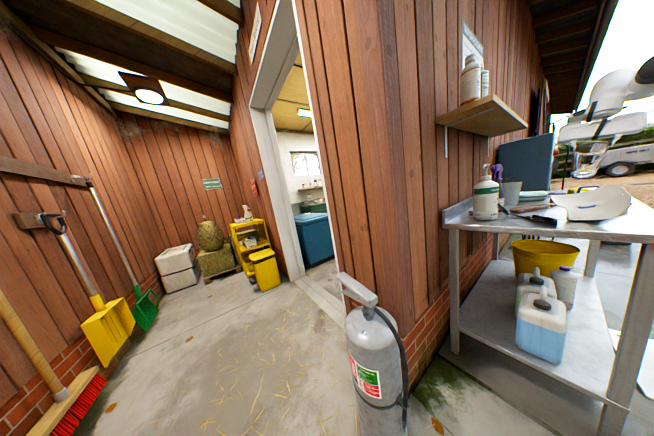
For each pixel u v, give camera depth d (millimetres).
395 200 601
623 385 537
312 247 2408
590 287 1045
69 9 1339
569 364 680
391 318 604
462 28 867
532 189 1362
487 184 742
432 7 683
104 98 2344
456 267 859
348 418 787
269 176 1930
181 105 2417
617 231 477
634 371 515
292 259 2177
